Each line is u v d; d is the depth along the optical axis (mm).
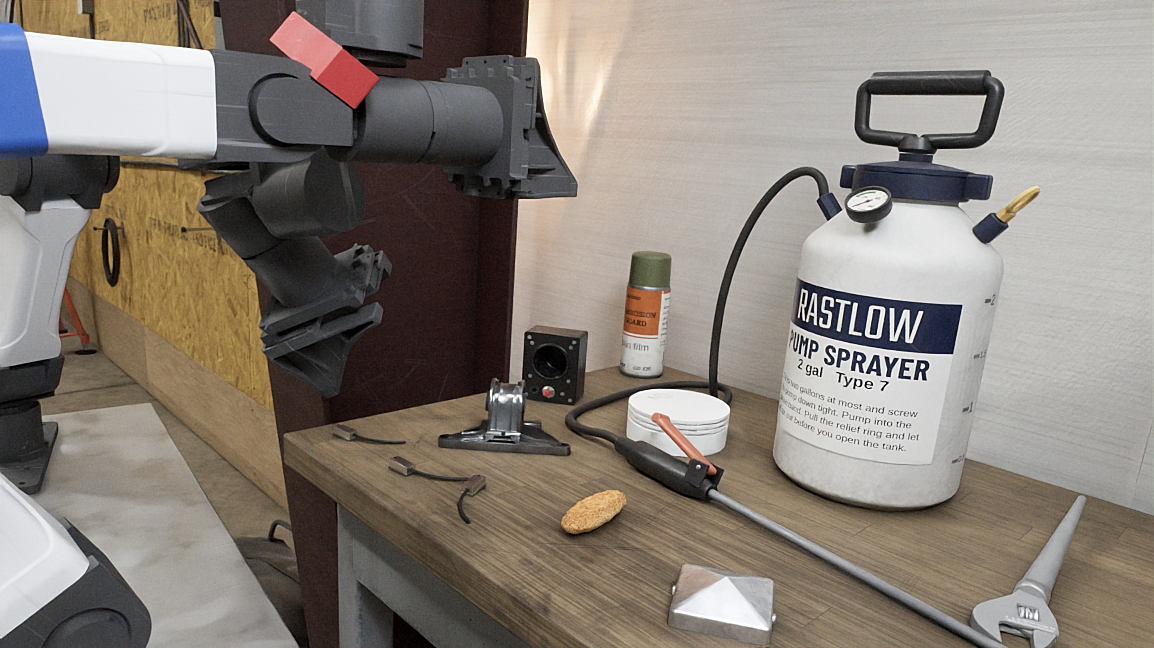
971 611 608
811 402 790
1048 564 637
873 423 751
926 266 709
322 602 1387
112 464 856
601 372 1212
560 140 1439
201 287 2854
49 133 342
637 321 1172
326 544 1305
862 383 749
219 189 567
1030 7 862
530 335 1038
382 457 836
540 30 1439
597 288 1415
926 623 588
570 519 681
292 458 873
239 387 2694
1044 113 866
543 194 573
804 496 804
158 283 3238
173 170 2929
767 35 1107
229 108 386
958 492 837
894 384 737
